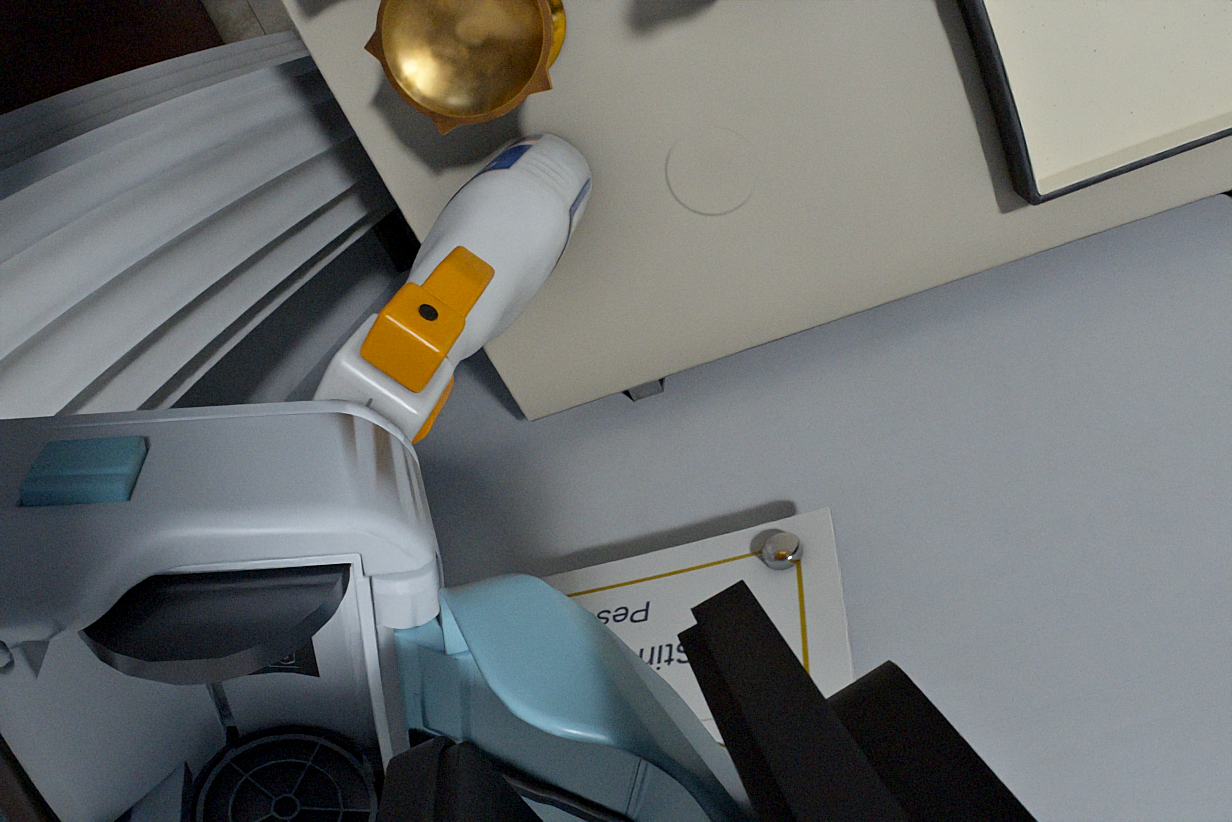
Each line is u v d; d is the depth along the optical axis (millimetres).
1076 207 294
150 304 354
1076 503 214
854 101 289
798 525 256
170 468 81
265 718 123
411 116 324
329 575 81
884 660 208
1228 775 117
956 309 345
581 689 62
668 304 363
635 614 258
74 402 302
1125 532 193
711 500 318
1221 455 190
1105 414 237
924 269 329
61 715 81
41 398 275
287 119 493
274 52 968
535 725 57
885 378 329
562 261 358
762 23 277
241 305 449
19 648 57
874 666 208
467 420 522
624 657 70
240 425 93
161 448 84
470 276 178
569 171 293
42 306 280
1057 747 153
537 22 242
